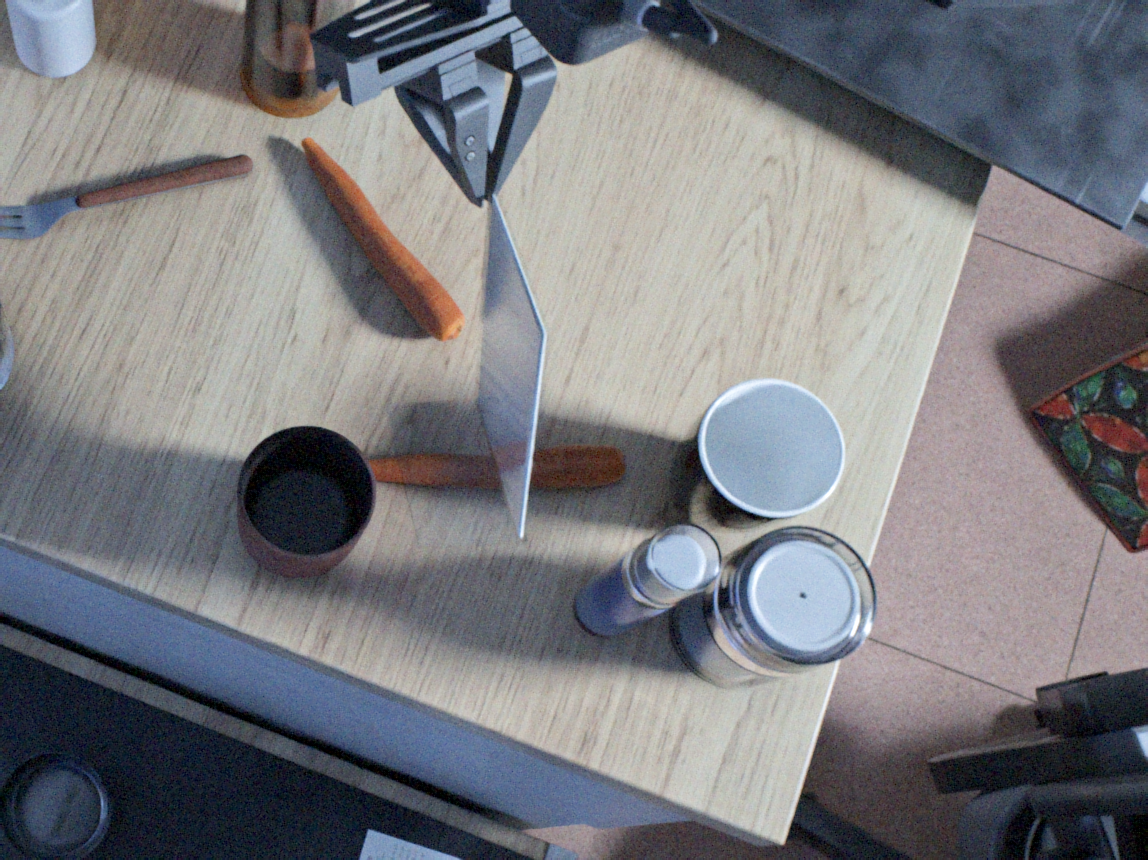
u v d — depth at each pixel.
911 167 0.972
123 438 0.930
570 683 0.894
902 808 1.782
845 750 1.798
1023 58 0.939
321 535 0.904
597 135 0.978
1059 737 1.228
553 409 0.934
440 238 0.961
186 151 0.975
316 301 0.951
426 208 0.966
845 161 0.973
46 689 1.365
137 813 1.338
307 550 0.902
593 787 1.002
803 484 0.862
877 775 1.791
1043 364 1.912
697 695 0.892
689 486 0.852
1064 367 1.911
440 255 0.958
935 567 1.850
